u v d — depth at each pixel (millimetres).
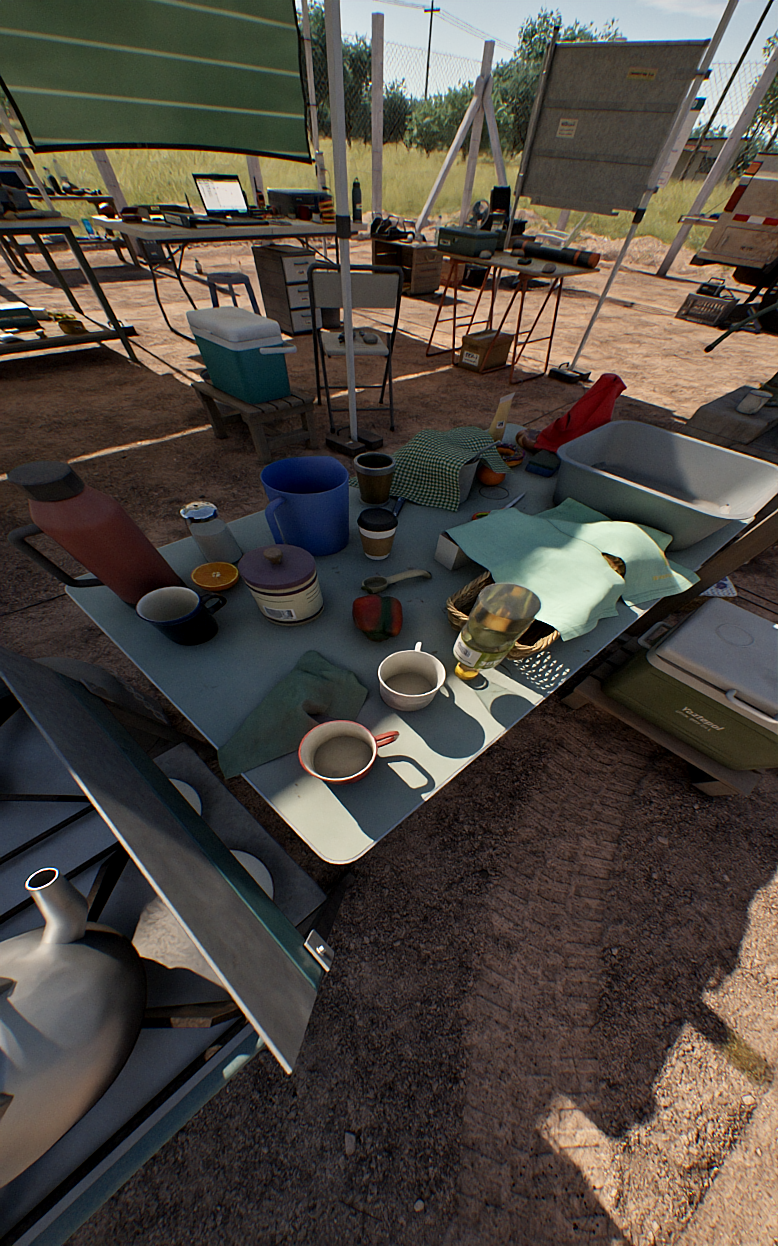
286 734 503
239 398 1906
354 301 1859
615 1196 689
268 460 2105
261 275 3177
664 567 678
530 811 1081
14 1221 282
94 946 318
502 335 3031
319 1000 825
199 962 373
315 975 390
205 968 371
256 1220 655
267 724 504
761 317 4318
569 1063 787
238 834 817
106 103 2414
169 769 891
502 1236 658
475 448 859
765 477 773
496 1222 666
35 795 421
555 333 3902
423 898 945
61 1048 257
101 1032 277
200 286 4291
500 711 542
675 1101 763
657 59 1925
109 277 4323
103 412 2382
